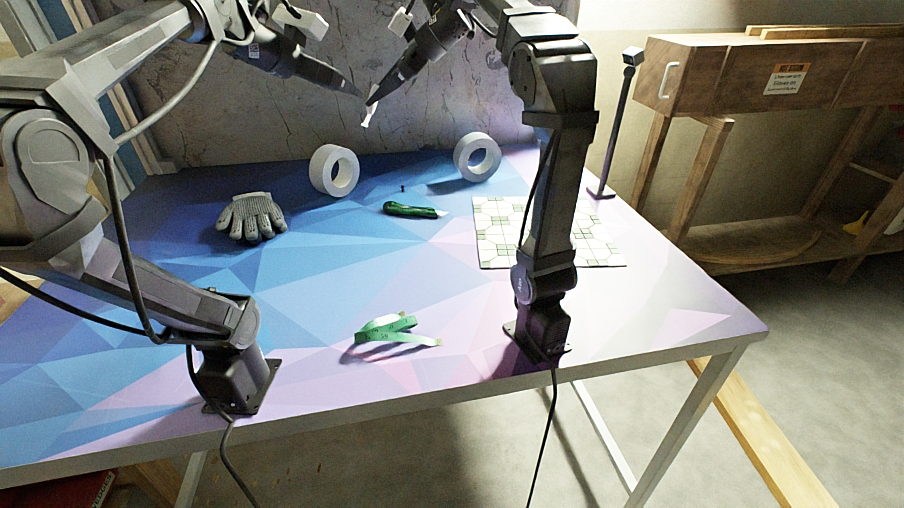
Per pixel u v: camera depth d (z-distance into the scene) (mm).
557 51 440
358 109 1219
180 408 554
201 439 534
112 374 599
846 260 2143
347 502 1288
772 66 1418
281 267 814
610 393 1625
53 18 1337
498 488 1326
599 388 1644
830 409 1572
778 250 2075
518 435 1476
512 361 624
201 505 1278
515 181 1149
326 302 731
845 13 1761
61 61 295
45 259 291
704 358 1715
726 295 754
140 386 583
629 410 1563
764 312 2015
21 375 597
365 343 652
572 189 495
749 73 1417
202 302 452
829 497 1266
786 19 1725
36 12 1296
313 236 908
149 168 1154
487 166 1139
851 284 2199
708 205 2271
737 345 690
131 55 351
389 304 728
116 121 1547
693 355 698
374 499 1296
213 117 1148
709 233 2203
